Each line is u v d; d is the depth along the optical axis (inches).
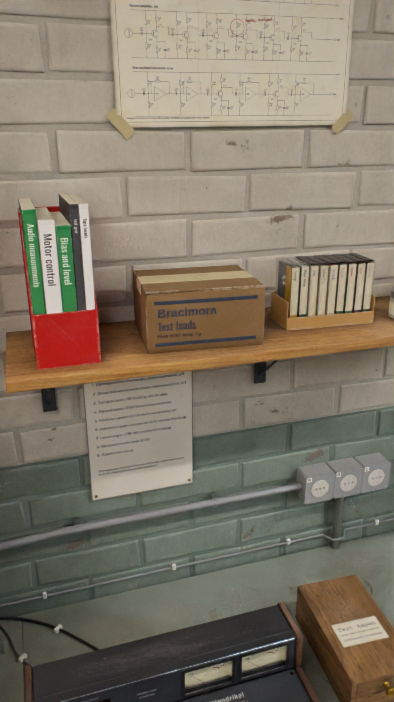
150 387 43.56
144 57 35.62
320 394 48.78
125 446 44.65
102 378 32.65
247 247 42.20
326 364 47.86
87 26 34.31
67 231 30.72
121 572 49.02
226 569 51.72
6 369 32.71
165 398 44.26
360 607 43.26
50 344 32.35
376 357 49.19
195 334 35.05
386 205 44.60
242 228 41.58
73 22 34.12
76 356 33.07
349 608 43.17
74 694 33.01
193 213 40.18
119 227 38.89
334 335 37.98
